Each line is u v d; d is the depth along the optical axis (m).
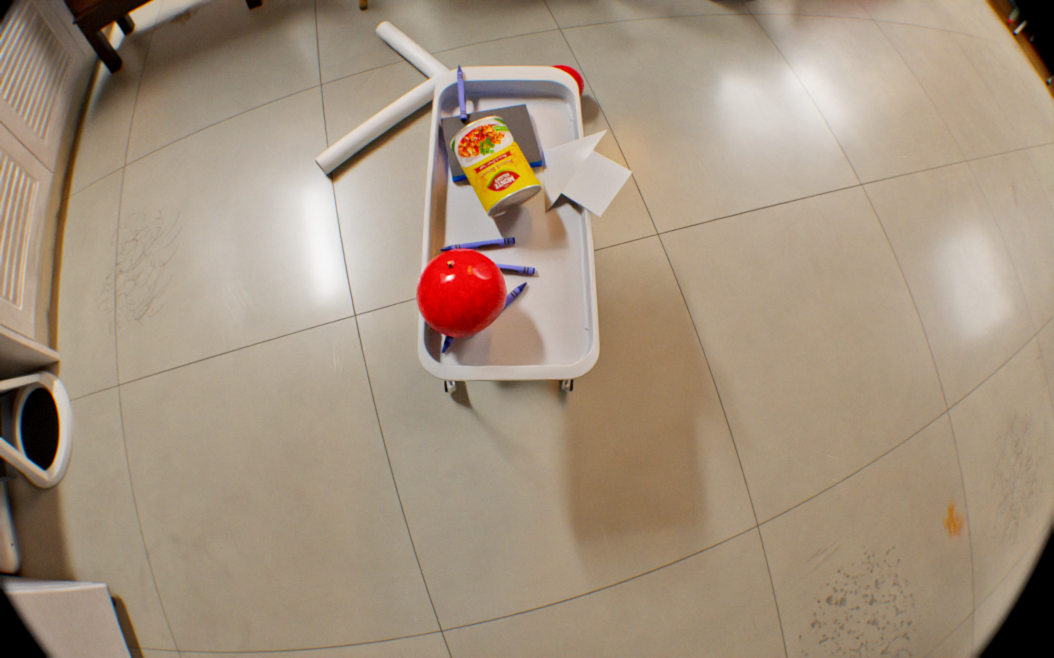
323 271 1.022
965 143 1.191
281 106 1.157
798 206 1.081
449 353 0.636
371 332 0.984
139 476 0.876
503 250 0.677
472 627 0.816
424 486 0.897
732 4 1.300
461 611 0.825
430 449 0.918
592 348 0.608
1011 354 0.967
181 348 0.967
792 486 0.891
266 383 0.949
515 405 0.945
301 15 1.268
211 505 0.869
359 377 0.957
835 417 0.932
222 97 1.176
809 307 1.006
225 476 0.889
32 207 0.901
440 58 1.197
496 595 0.836
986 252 1.064
